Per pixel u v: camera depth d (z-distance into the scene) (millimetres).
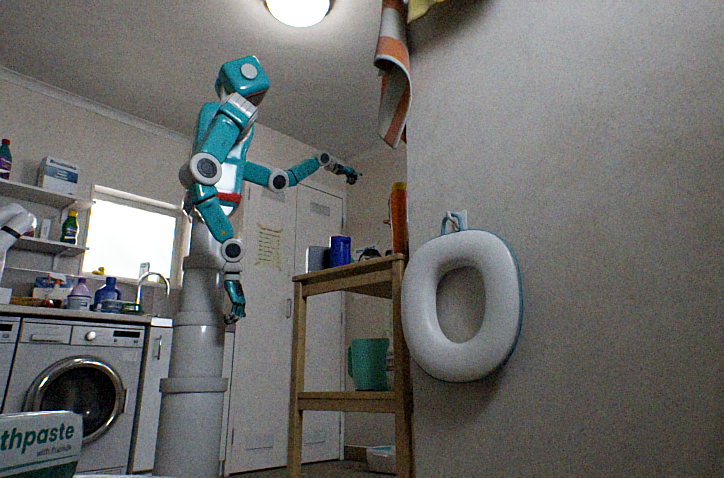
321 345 3989
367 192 4344
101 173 3681
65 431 254
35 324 2687
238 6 2777
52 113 3531
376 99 3636
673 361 845
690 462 809
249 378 3480
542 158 1064
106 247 3762
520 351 1015
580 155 1012
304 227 4084
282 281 3826
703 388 814
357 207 4392
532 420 975
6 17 2916
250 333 3547
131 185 3818
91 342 2854
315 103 3686
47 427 242
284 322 3772
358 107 3737
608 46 1019
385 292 1711
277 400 3610
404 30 1366
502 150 1131
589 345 933
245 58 1554
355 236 4339
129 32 2987
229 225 1277
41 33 3021
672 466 822
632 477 854
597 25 1043
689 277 852
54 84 3500
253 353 3536
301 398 1424
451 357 1047
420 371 1163
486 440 1029
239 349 3464
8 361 2588
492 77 1188
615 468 872
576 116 1033
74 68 3325
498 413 1022
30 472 233
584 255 969
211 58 3203
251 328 3560
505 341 981
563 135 1043
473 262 1070
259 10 2804
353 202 4438
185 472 1225
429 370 1081
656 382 855
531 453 966
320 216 4235
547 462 944
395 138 1354
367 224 4270
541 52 1115
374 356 1415
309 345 3902
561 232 1006
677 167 895
